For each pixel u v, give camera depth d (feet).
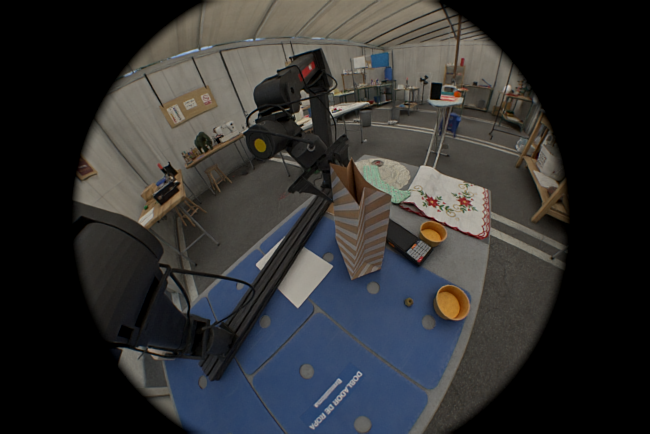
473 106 12.892
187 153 7.248
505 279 2.444
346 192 0.742
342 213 0.952
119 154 4.733
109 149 3.943
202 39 4.826
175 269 0.336
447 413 1.339
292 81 0.755
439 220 1.363
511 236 3.030
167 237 5.523
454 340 0.708
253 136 0.727
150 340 0.259
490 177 4.810
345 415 0.579
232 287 1.342
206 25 4.104
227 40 5.867
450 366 0.621
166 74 4.878
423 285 1.019
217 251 5.143
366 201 0.767
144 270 0.225
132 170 5.483
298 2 4.939
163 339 0.331
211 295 1.311
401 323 0.888
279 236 1.683
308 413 0.612
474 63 10.237
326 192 1.885
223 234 5.733
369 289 1.119
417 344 0.769
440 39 14.165
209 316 1.158
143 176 6.211
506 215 3.501
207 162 8.874
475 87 11.684
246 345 0.959
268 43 7.537
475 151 6.378
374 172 2.121
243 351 0.928
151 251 0.260
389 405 0.571
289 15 5.820
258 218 5.918
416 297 0.977
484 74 10.268
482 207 1.320
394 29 10.305
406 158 6.858
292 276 1.317
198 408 0.623
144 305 0.253
